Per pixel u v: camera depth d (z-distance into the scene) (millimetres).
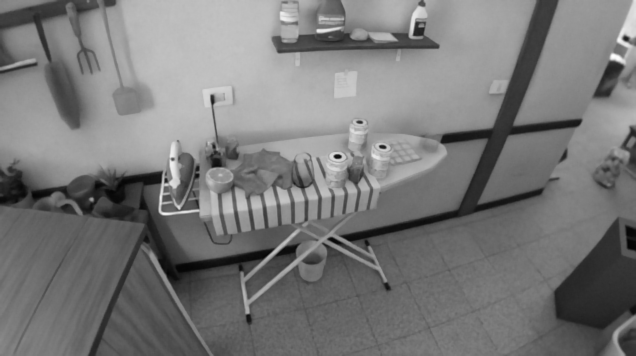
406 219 2188
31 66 898
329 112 1471
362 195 1243
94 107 1112
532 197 2572
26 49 885
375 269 1922
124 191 1273
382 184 1263
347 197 1226
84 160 1230
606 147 3341
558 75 1755
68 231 571
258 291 1812
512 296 1852
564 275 1970
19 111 1000
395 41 1205
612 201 2592
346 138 1482
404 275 1958
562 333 1644
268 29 1155
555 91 1838
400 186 1947
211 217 1091
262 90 1306
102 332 447
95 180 1307
